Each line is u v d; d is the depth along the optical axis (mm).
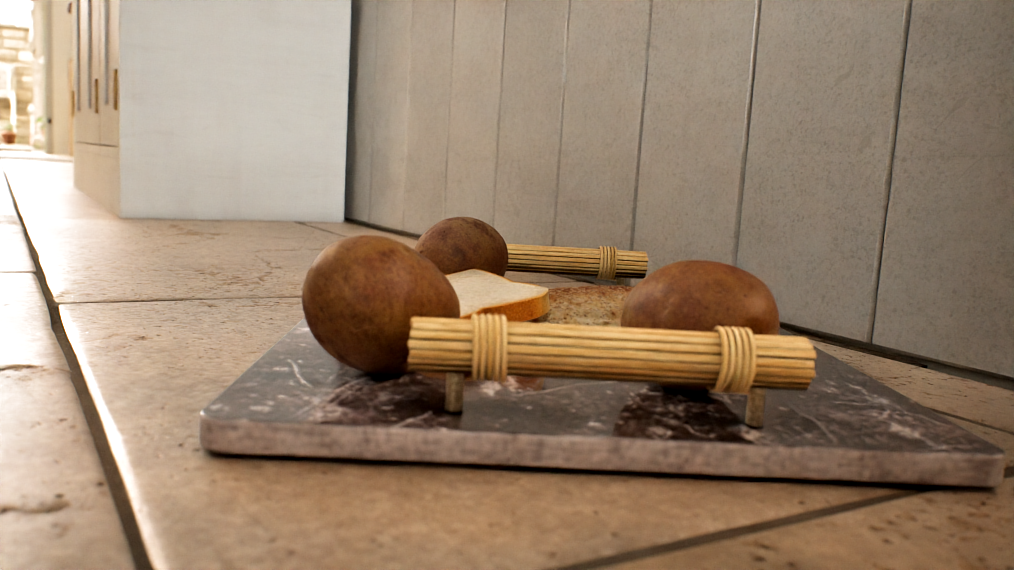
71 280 809
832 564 305
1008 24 598
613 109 978
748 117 807
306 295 428
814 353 396
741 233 814
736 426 406
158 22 1466
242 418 372
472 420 390
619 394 451
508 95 1175
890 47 676
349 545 297
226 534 299
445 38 1334
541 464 377
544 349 388
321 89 1625
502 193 1193
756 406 404
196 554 283
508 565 289
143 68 1465
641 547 312
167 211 1517
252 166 1581
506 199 1184
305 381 438
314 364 475
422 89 1408
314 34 1604
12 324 607
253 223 1538
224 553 285
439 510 331
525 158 1140
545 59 1096
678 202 888
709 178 849
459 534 311
